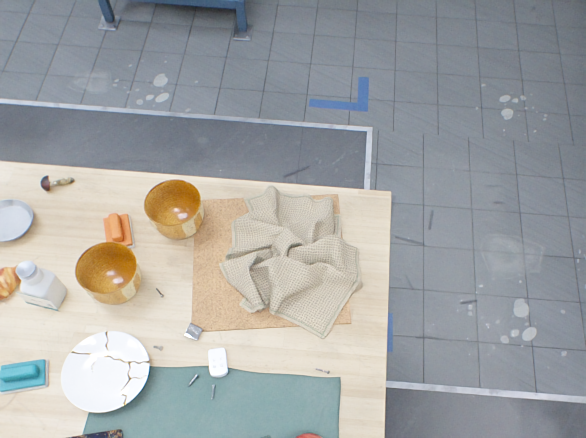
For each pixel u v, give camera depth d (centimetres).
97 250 103.8
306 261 110.7
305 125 242.4
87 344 102.3
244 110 245.3
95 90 247.9
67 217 116.0
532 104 251.8
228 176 229.7
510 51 266.0
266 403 100.1
